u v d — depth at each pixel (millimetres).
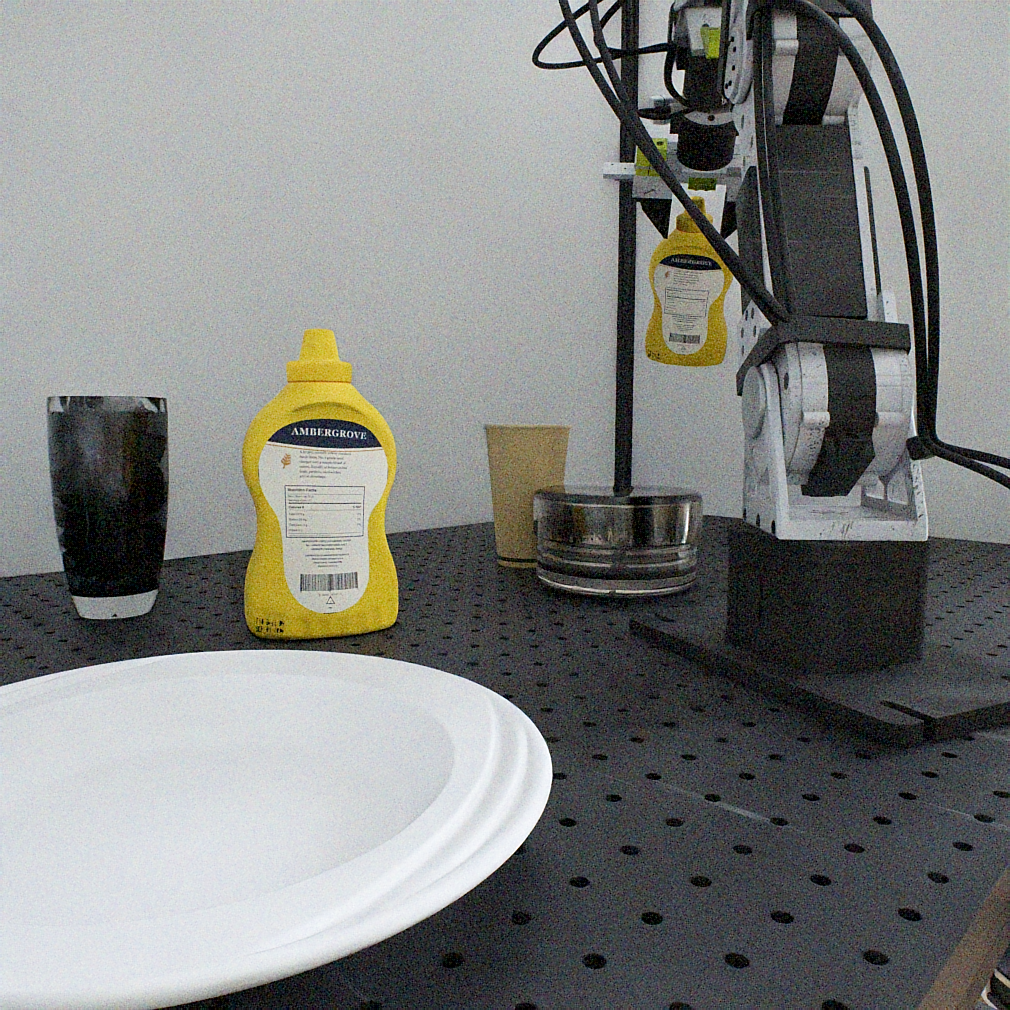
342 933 162
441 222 991
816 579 401
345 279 899
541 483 737
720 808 282
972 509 936
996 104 887
